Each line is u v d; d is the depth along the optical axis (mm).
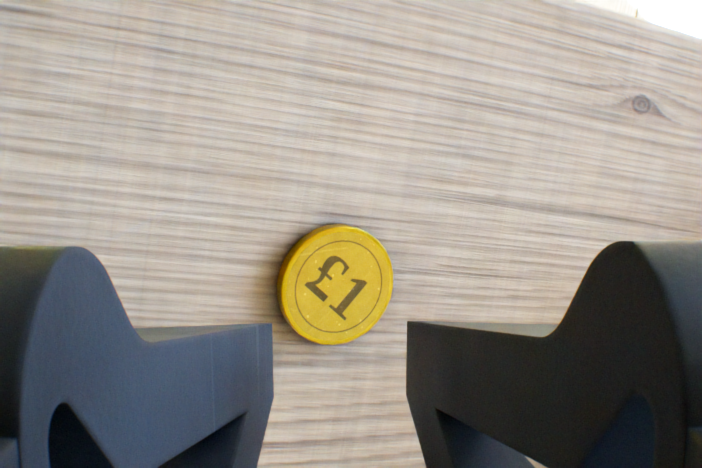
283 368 176
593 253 203
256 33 159
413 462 194
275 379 176
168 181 158
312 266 171
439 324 102
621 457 59
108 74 150
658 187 207
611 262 54
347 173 173
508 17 180
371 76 170
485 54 180
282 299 169
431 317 188
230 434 99
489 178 187
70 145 150
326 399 182
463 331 90
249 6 158
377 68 171
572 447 60
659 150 205
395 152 176
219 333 88
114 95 151
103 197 154
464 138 182
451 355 95
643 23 197
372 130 173
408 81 174
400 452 192
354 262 174
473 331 86
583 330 59
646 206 207
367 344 183
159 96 154
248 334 103
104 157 153
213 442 98
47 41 144
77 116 149
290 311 171
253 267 169
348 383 183
